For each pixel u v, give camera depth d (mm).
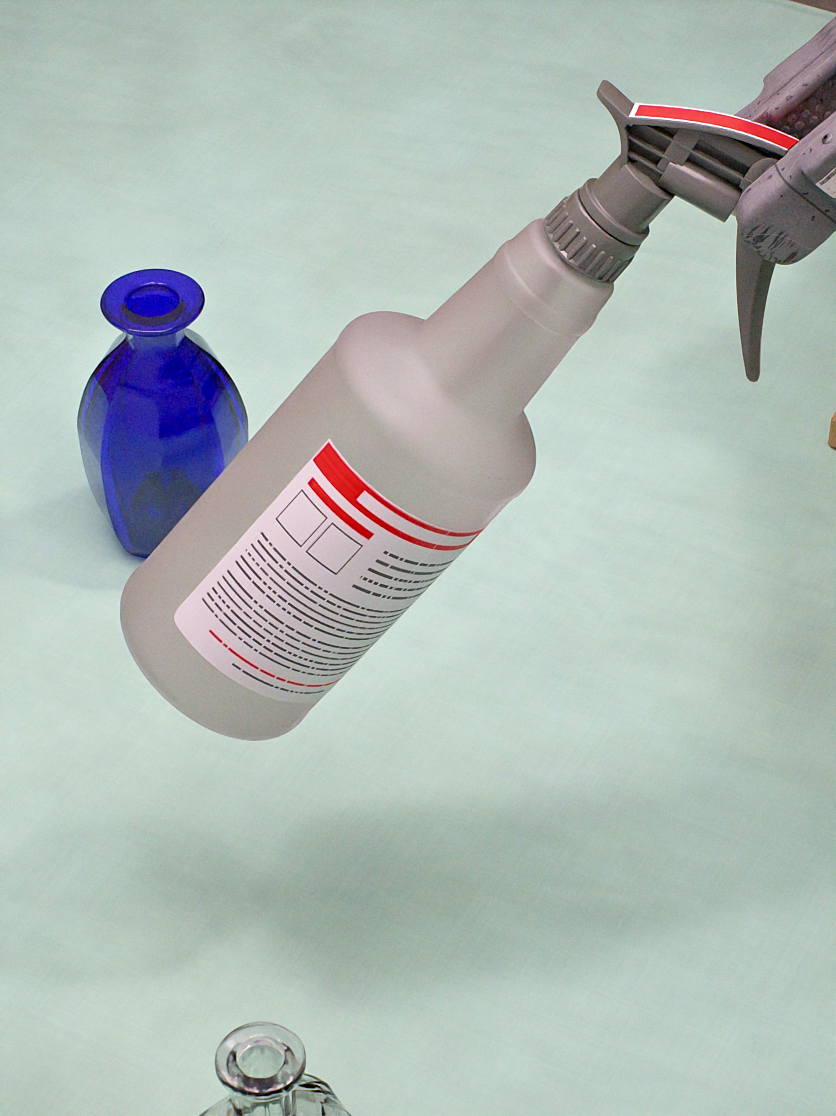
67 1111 983
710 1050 1003
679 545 1200
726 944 1039
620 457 1242
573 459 1241
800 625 1164
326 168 1406
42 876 1063
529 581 1183
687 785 1097
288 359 1293
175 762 1106
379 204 1383
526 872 1064
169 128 1432
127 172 1403
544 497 1223
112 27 1502
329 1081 993
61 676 1141
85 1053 1002
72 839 1076
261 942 1039
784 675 1142
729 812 1087
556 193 1390
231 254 1353
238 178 1399
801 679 1141
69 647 1154
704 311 1320
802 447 1248
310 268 1344
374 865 1067
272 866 1066
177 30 1500
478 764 1106
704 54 1483
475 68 1473
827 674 1143
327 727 1120
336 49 1486
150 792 1094
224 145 1421
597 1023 1012
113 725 1121
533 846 1074
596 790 1095
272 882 1061
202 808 1088
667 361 1292
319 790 1095
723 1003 1018
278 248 1356
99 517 1213
